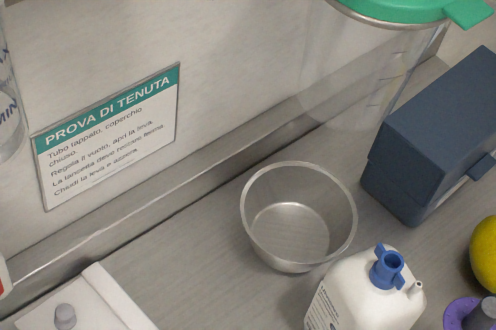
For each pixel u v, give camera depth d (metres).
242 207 0.784
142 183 0.796
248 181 0.802
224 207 0.850
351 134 0.935
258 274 0.805
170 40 0.651
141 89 0.669
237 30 0.712
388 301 0.640
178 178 0.805
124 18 0.589
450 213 0.882
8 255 0.725
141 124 0.711
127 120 0.690
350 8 0.514
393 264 0.643
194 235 0.824
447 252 0.850
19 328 0.728
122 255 0.799
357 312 0.642
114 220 0.766
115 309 0.745
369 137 0.936
